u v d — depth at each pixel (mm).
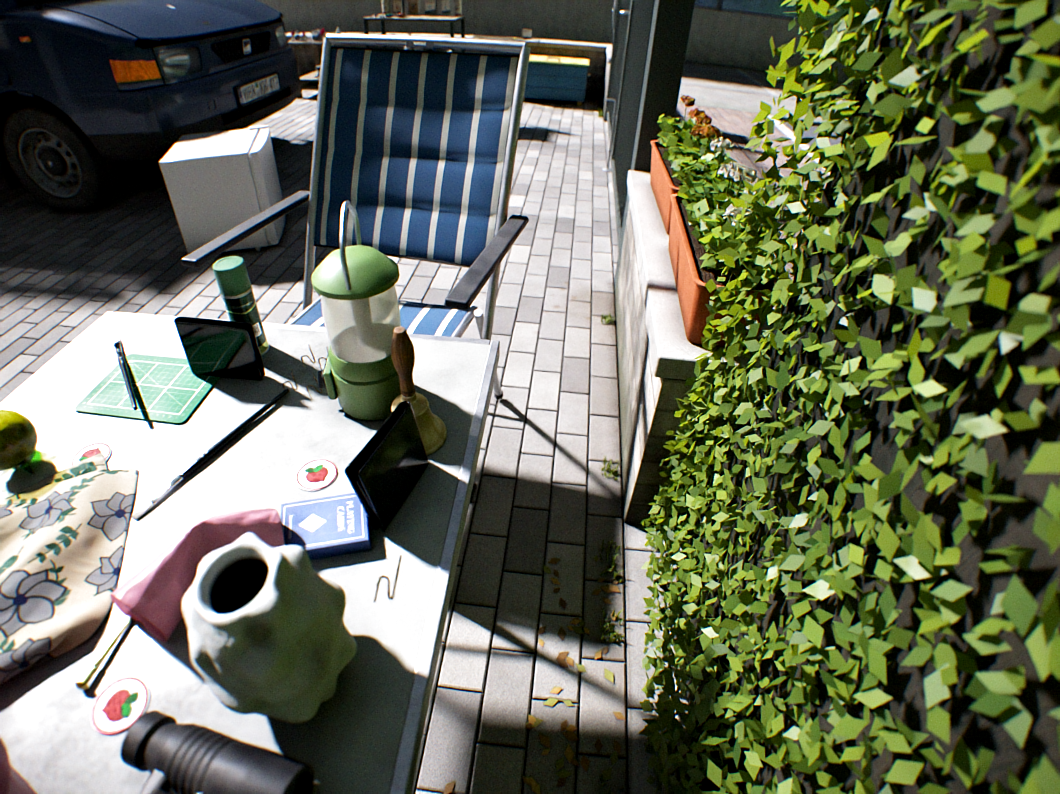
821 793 430
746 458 784
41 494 555
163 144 2651
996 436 378
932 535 374
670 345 1111
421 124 1267
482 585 1269
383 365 646
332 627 389
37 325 1992
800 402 622
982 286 347
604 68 5551
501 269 2484
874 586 512
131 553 516
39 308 2095
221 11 2991
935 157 472
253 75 3125
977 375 370
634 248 1794
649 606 1157
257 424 675
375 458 530
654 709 1065
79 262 2419
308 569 392
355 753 397
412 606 501
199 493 584
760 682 720
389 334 634
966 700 367
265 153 2384
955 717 375
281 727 406
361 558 537
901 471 437
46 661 421
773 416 833
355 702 428
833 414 540
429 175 1293
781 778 631
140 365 749
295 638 353
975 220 355
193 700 414
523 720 1033
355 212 603
